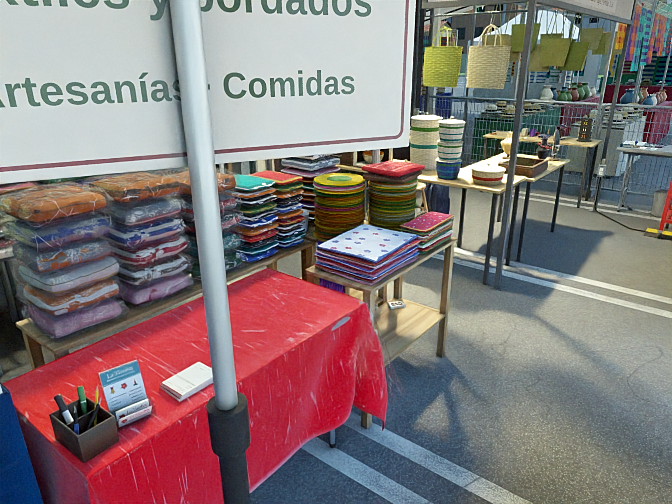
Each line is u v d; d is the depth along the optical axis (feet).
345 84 1.765
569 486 6.932
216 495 5.285
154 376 5.338
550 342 10.417
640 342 10.402
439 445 7.673
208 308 1.740
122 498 4.349
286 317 6.535
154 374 5.372
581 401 8.635
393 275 7.538
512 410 8.423
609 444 7.678
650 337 10.585
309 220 9.695
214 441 1.928
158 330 6.238
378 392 7.001
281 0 1.578
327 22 1.665
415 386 9.047
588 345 10.303
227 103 1.609
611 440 7.757
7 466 4.009
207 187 1.584
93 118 1.458
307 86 1.707
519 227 17.410
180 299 6.933
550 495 6.792
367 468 7.247
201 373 5.269
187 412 4.797
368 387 6.937
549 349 10.168
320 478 7.082
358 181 8.685
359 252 7.373
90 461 4.214
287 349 5.823
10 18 1.299
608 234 16.689
